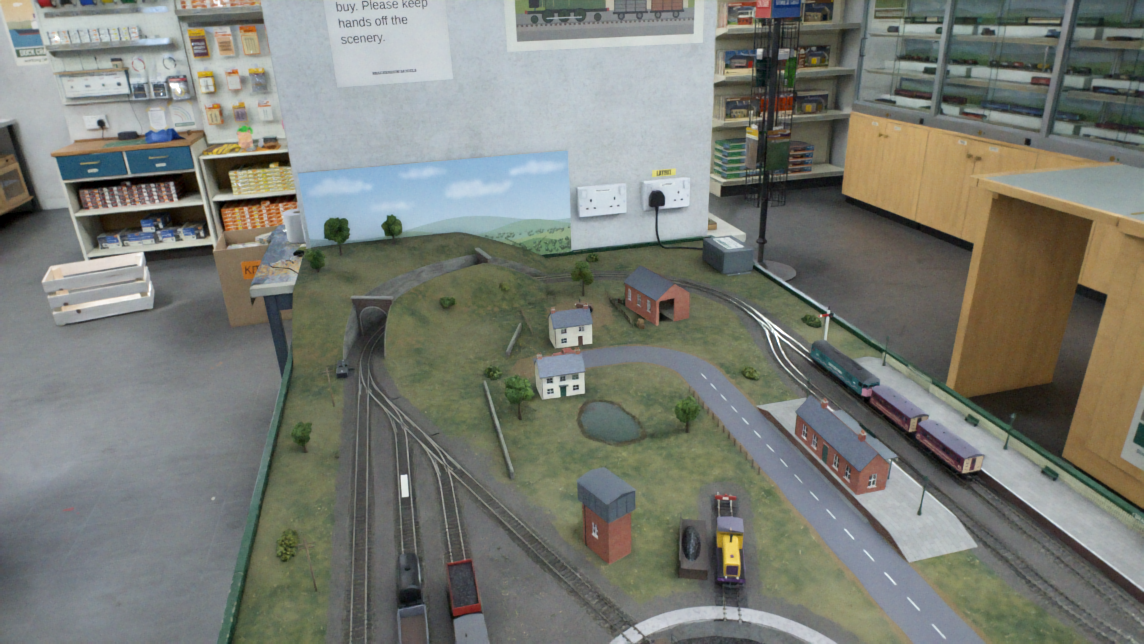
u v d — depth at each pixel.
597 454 1.201
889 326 3.637
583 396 1.383
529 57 1.949
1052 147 3.911
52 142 6.674
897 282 4.193
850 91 6.244
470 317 1.755
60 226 6.240
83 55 4.892
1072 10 3.688
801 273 4.394
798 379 1.408
